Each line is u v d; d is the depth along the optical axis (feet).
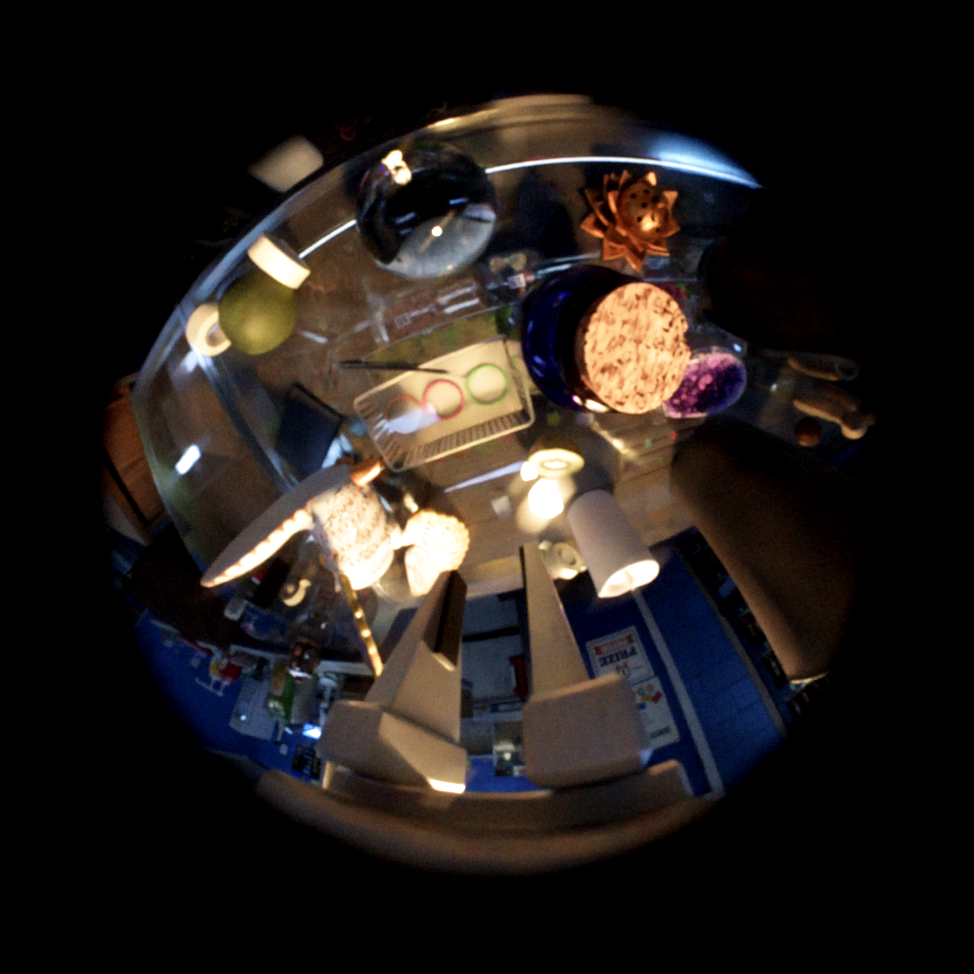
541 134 0.308
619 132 0.277
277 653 2.378
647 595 5.970
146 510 1.046
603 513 0.912
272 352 1.585
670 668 4.149
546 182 1.965
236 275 0.417
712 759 2.133
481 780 5.471
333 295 2.650
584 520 0.955
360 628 0.543
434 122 0.264
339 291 2.635
